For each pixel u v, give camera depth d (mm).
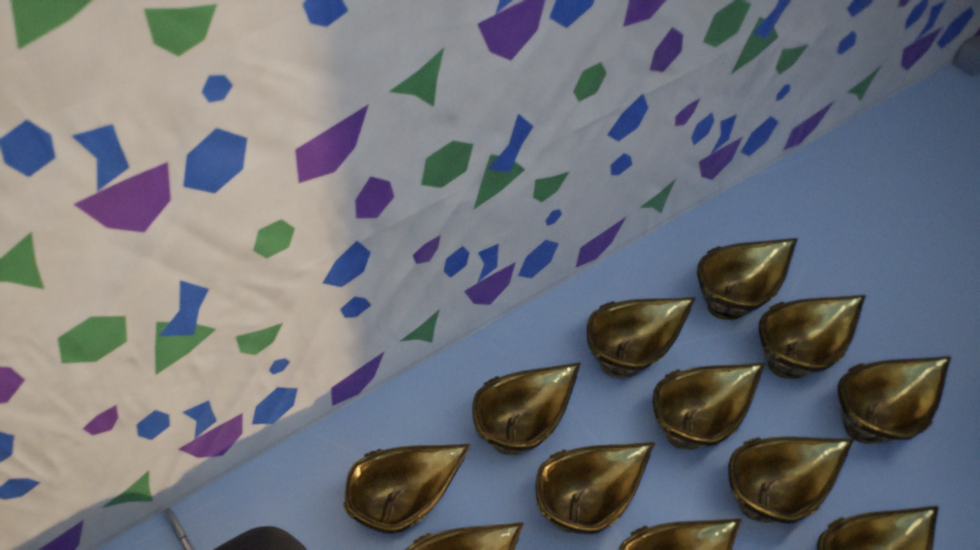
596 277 1213
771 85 1167
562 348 1151
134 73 645
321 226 862
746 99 1155
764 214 1269
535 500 1038
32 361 773
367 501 1011
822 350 1112
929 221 1258
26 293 721
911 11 1244
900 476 1051
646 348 1122
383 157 846
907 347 1147
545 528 1019
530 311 1184
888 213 1267
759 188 1296
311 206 836
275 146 763
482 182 959
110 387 848
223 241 803
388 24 744
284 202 813
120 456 925
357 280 951
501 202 1004
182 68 663
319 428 1092
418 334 1091
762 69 1128
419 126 846
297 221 839
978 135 1344
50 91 619
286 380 1000
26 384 787
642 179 1144
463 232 1001
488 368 1136
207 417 964
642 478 1052
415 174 889
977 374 1124
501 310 1166
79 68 620
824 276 1209
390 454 1009
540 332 1165
